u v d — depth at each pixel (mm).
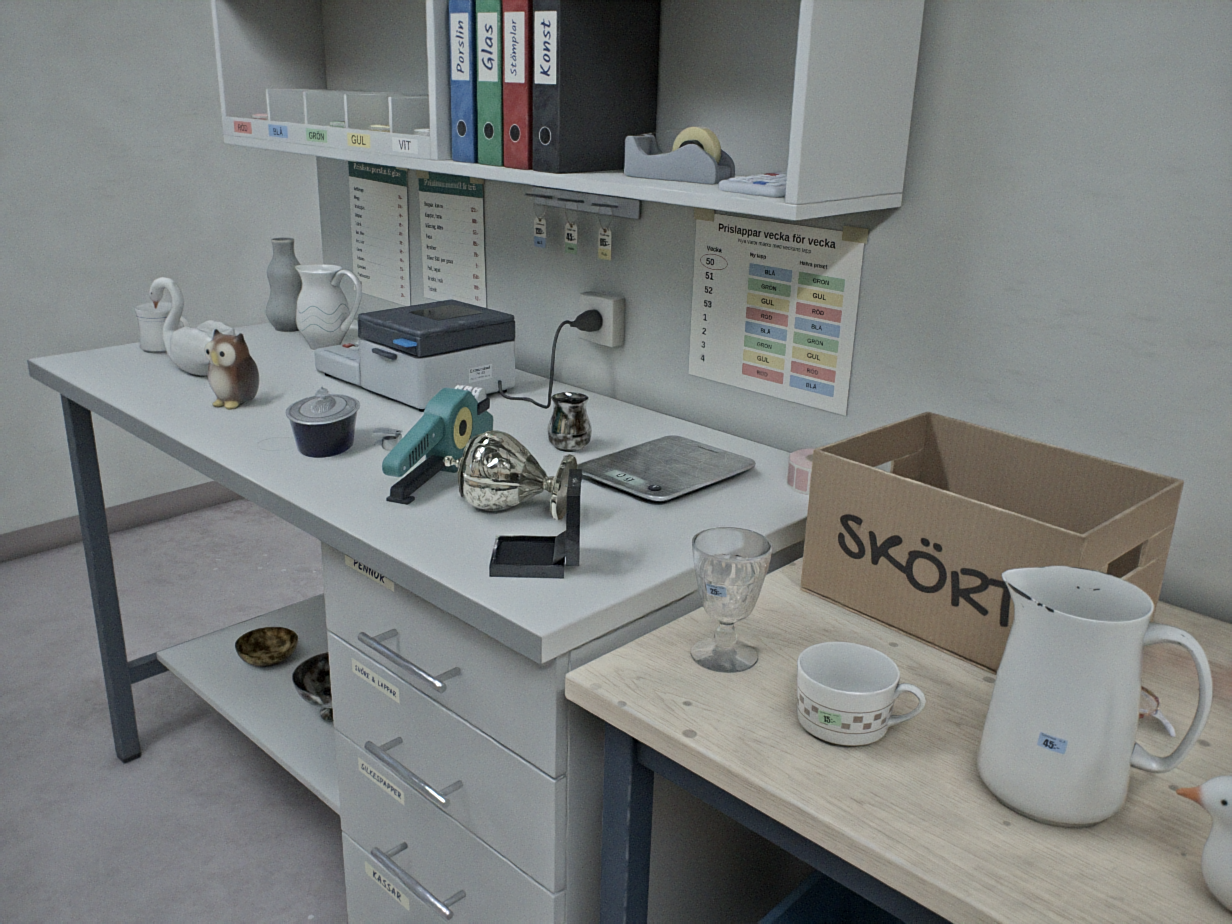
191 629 2909
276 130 2033
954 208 1384
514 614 1145
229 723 2503
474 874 1375
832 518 1244
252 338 2244
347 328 2149
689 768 1010
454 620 1272
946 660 1156
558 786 1210
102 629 2236
